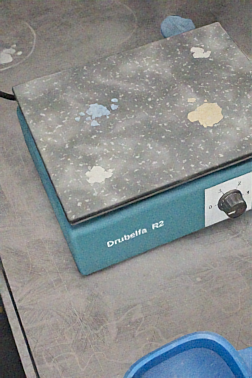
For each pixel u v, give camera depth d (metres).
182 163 0.425
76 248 0.429
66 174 0.422
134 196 0.410
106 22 0.657
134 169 0.423
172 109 0.458
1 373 0.757
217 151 0.431
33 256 0.479
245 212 0.500
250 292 0.456
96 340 0.435
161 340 0.434
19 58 0.624
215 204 0.461
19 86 0.477
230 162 0.428
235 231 0.489
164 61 0.491
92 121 0.451
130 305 0.451
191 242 0.484
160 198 0.434
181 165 0.424
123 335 0.437
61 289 0.461
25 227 0.496
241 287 0.458
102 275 0.467
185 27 0.631
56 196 0.437
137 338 0.435
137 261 0.474
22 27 0.655
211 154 0.430
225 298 0.453
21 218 0.502
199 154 0.430
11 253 0.481
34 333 0.440
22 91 0.473
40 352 0.431
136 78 0.479
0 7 0.677
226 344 0.404
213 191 0.448
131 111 0.457
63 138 0.442
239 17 0.657
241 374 0.397
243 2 0.673
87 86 0.475
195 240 0.485
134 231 0.443
